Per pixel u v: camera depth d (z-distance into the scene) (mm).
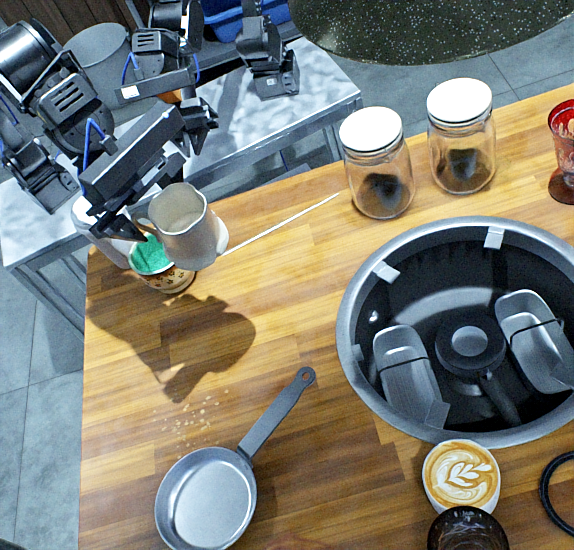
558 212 953
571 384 792
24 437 1845
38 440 1826
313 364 907
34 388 1942
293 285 1001
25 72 665
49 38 679
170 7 1042
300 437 847
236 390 915
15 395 1945
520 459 758
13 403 1929
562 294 973
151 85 963
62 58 671
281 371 914
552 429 767
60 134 639
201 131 1055
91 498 872
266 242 1069
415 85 2321
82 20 2750
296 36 2486
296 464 826
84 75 683
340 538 757
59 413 1863
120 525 838
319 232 1052
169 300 1049
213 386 928
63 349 2005
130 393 959
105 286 1106
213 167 1431
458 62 2335
